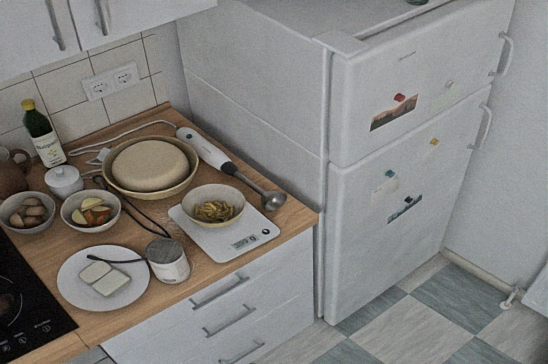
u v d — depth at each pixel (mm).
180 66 1687
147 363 1253
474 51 1448
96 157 1493
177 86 1718
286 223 1358
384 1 1312
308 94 1250
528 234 1881
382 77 1209
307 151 1373
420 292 2099
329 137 1279
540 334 1927
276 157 1499
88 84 1463
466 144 1757
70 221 1258
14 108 1343
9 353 952
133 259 1206
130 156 1393
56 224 1281
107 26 1066
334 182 1357
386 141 1375
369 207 1517
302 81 1242
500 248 2016
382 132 1337
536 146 1685
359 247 1628
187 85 1675
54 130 1464
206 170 1496
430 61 1316
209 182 1459
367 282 1857
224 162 1471
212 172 1492
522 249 1937
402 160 1496
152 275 1186
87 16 1024
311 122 1296
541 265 1907
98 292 1117
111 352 1121
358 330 1933
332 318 1858
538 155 1695
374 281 1901
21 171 1336
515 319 1990
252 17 1260
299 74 1238
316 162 1368
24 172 1366
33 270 1150
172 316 1217
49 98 1407
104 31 1027
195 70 1587
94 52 1442
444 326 1960
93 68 1464
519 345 1885
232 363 1516
